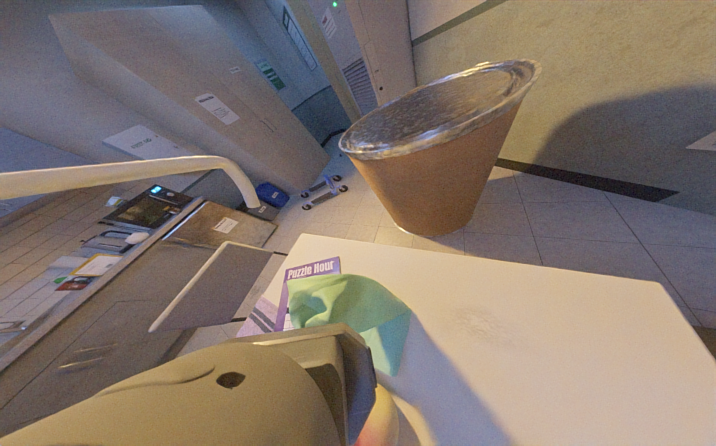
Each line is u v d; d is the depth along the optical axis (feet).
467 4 2.150
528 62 1.156
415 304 0.892
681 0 1.250
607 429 0.470
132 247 4.026
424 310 0.856
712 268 1.683
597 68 1.757
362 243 1.351
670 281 1.744
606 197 2.459
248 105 5.272
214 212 4.741
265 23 7.000
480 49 2.394
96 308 3.232
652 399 0.469
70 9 3.736
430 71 3.249
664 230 1.993
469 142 1.185
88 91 3.960
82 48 3.055
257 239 5.873
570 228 2.413
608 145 2.125
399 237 3.674
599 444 0.462
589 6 1.539
